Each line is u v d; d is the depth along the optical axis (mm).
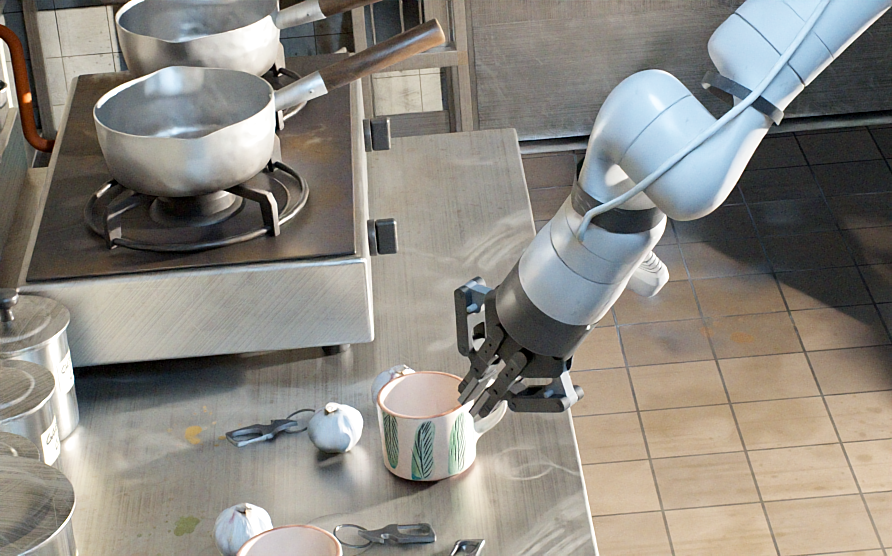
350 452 2115
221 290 2222
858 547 3336
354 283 2224
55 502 1761
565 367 1739
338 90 2598
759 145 4647
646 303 4067
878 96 4714
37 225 2338
